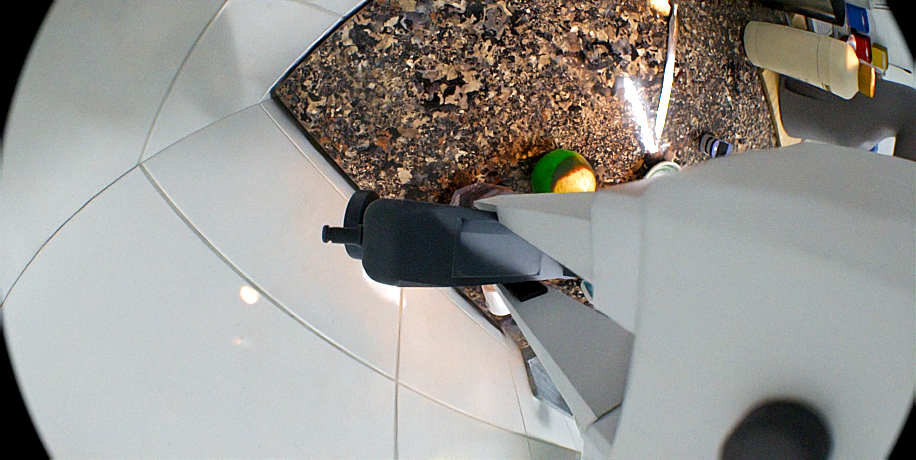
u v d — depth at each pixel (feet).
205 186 0.564
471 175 1.223
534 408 1.694
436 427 0.866
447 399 1.023
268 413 0.438
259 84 0.763
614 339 0.221
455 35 0.910
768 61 0.796
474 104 1.063
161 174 0.433
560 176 1.025
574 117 1.124
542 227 0.188
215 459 0.271
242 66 0.543
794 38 0.548
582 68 1.011
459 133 1.120
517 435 1.289
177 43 0.243
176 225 0.442
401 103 1.027
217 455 0.280
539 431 1.535
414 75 0.976
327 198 1.084
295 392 0.532
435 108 1.055
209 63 0.388
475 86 1.025
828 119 0.704
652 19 0.884
